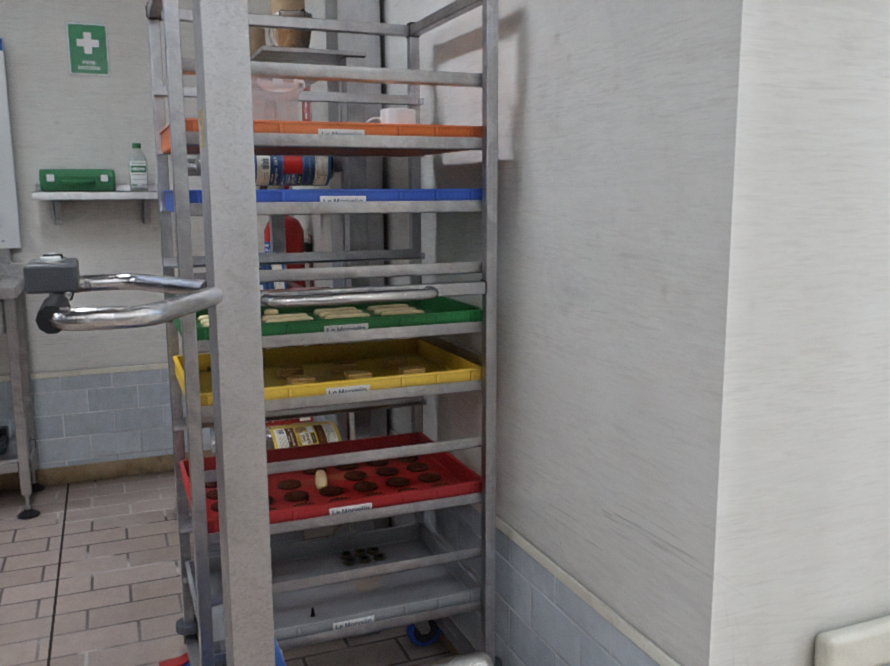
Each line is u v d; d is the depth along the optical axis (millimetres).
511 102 1718
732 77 1120
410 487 1876
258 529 1187
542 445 1692
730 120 1129
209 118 1080
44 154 3346
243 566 1187
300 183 2259
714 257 1177
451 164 2032
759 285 1174
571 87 1498
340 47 2374
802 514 1273
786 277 1191
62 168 3378
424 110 2174
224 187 1100
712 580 1227
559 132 1548
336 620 1743
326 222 3205
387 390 1698
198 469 1553
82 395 3530
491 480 1791
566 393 1588
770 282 1181
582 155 1480
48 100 3323
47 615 2448
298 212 1576
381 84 2484
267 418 2032
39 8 3264
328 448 2097
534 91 1625
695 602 1268
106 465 3607
